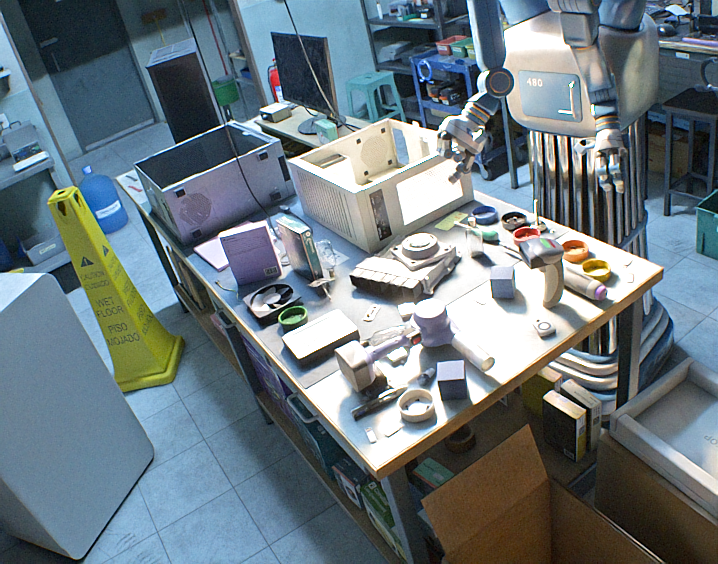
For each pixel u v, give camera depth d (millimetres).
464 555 1186
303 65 2065
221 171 1922
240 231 1583
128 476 2159
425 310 1255
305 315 1437
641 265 1333
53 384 1856
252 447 2237
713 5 2239
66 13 5766
